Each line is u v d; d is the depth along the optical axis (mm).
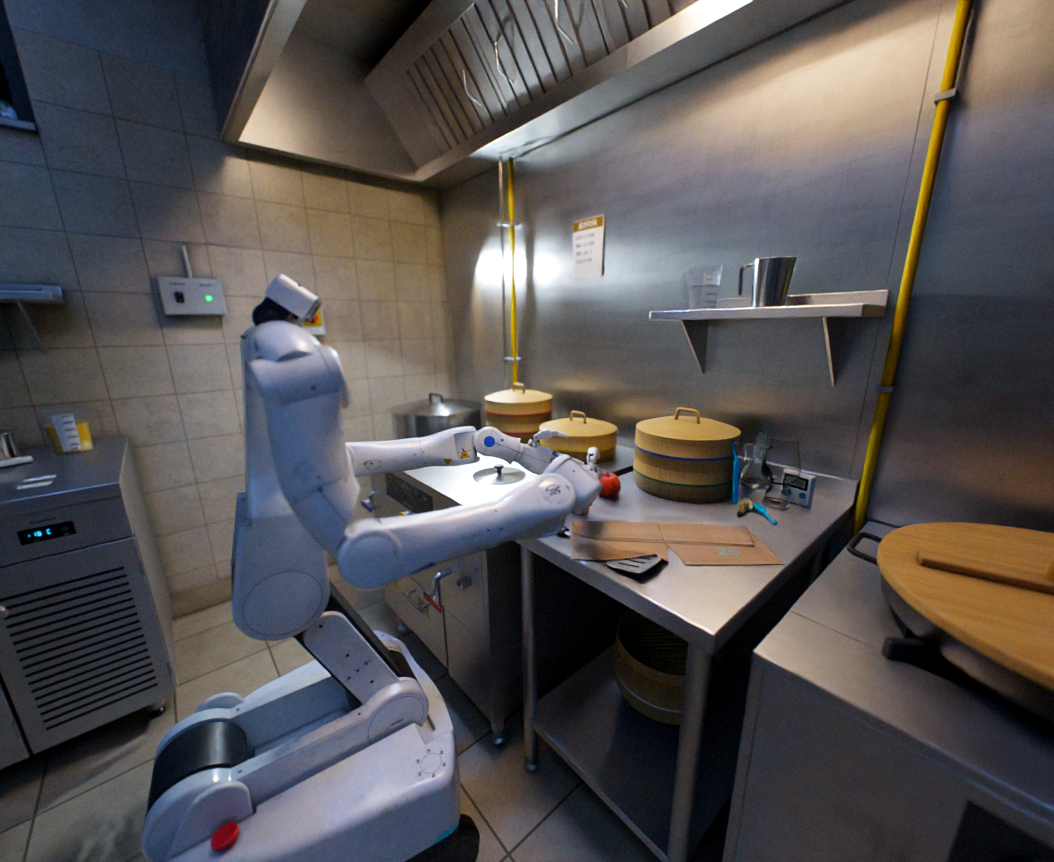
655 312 1254
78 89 1463
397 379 2398
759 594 755
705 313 1142
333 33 1775
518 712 1438
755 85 1141
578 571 865
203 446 1879
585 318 1725
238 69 1276
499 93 1600
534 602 1103
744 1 990
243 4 1125
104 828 1114
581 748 1104
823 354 1133
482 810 1147
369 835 805
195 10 1573
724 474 1128
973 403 938
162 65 1581
